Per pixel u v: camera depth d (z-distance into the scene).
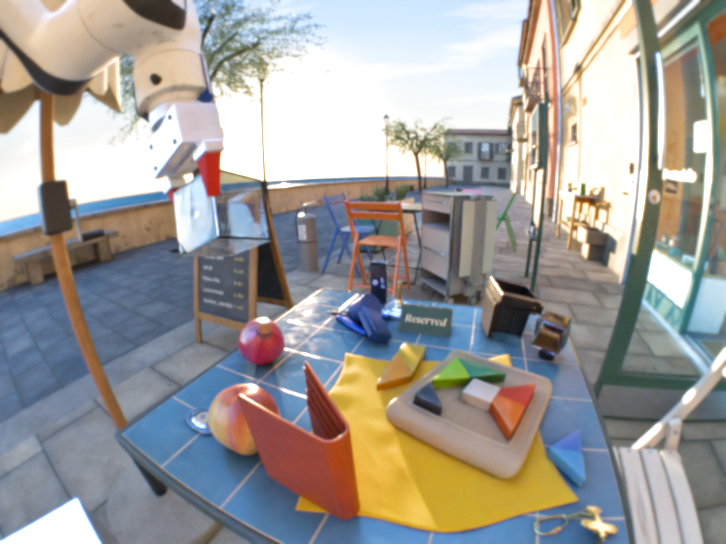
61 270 0.504
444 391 0.389
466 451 0.290
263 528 0.217
